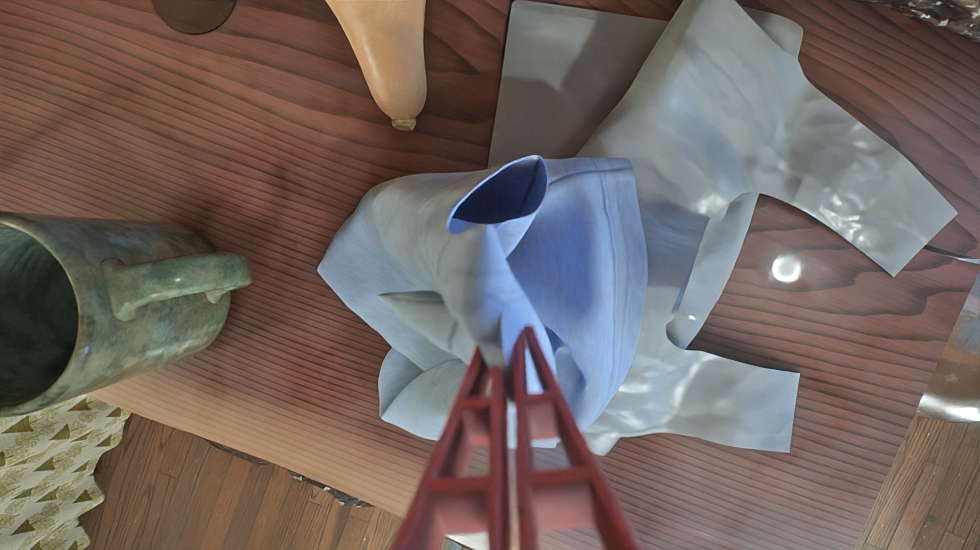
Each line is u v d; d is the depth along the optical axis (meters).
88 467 1.214
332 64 0.304
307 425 0.318
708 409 0.297
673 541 0.314
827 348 0.303
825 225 0.299
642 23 0.294
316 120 0.307
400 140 0.305
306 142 0.308
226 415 0.319
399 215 0.185
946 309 0.299
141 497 1.312
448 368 0.226
